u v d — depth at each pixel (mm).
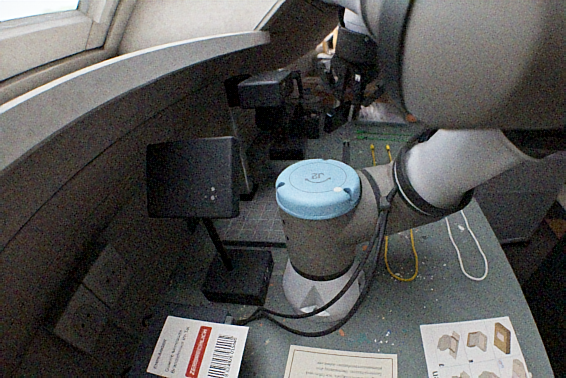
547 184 1134
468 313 364
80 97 96
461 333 339
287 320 356
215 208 252
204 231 486
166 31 351
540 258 1474
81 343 245
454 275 418
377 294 392
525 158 140
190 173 245
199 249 451
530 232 1428
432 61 60
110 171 251
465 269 427
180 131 458
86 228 260
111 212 334
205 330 262
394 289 399
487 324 347
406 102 86
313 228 247
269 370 301
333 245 269
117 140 227
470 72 54
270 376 295
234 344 253
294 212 239
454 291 394
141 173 383
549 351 827
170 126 378
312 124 764
